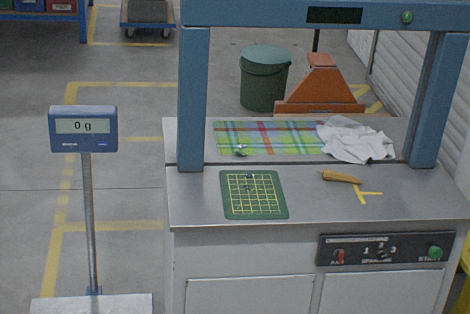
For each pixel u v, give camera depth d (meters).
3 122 3.630
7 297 2.469
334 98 3.665
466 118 3.151
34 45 4.620
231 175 1.865
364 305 1.912
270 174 1.885
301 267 1.806
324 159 1.986
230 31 5.163
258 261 1.772
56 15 4.590
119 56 4.561
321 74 3.572
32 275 2.583
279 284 1.818
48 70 4.272
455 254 1.865
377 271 1.852
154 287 2.575
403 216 1.755
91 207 2.247
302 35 5.206
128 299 2.397
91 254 2.351
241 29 5.222
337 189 1.846
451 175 3.316
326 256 1.781
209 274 1.771
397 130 2.189
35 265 2.635
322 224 1.708
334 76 3.590
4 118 3.670
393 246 1.797
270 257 1.770
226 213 1.703
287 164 1.969
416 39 3.739
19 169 3.232
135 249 2.767
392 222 1.739
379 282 1.870
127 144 3.521
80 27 4.653
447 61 1.788
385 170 1.956
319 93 3.634
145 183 3.207
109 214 2.967
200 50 1.667
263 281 1.803
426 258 1.840
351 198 1.812
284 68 3.837
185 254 1.722
